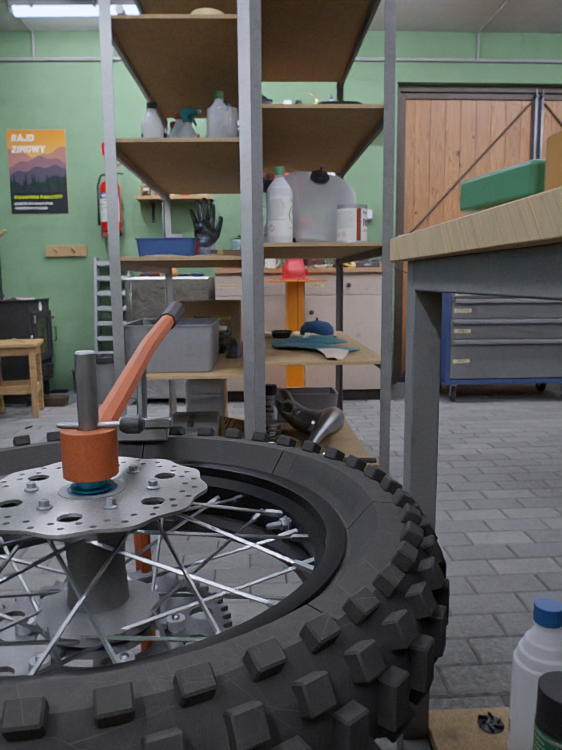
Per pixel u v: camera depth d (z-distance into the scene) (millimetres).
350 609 406
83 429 578
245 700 342
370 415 3814
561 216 380
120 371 2004
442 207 4787
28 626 573
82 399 574
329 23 2326
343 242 1977
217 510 810
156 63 2252
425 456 864
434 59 4484
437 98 4647
